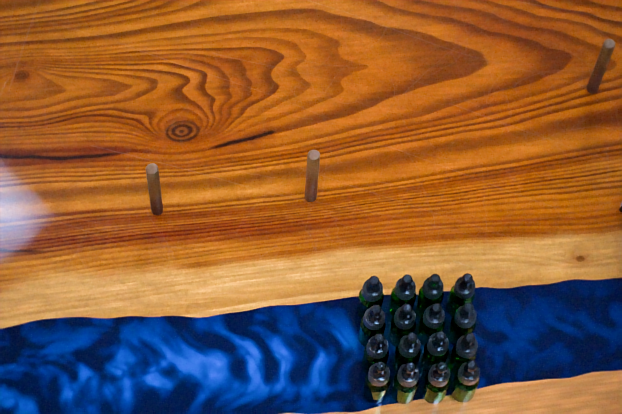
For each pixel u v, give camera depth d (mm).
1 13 1787
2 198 1695
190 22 1789
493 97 1761
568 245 1691
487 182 1719
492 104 1757
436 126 1744
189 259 1673
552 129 1747
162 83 1756
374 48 1782
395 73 1769
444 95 1760
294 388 1619
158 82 1757
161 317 1646
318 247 1683
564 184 1720
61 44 1773
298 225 1692
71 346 1630
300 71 1767
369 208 1702
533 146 1738
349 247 1683
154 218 1691
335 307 1656
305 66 1770
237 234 1686
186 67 1765
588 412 1617
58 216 1689
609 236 1697
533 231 1697
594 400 1622
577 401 1621
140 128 1733
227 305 1653
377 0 1807
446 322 1652
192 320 1646
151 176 1606
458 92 1762
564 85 1770
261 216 1695
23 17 1786
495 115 1752
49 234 1680
